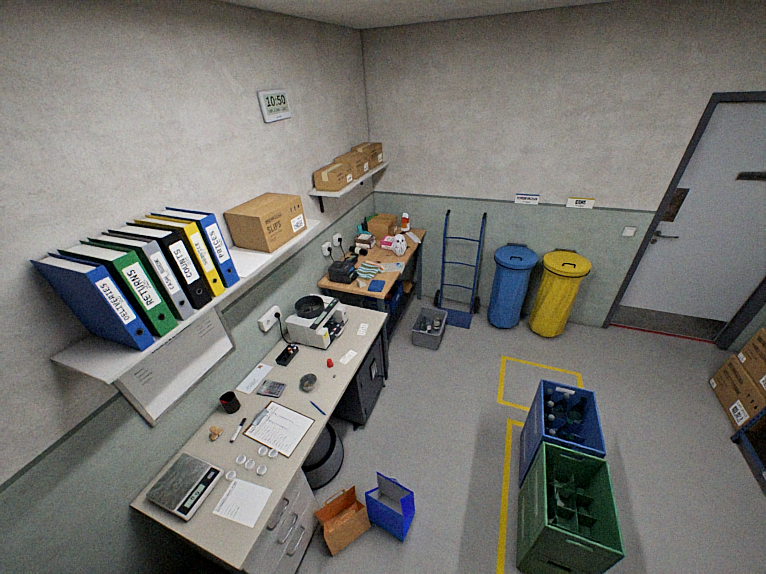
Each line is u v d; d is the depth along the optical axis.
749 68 1.905
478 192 2.903
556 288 2.778
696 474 2.049
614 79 2.147
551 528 1.320
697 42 1.922
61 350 1.072
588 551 1.312
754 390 2.177
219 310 1.655
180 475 1.424
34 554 1.097
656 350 2.931
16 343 0.965
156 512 1.354
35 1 0.884
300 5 1.558
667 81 2.062
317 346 2.105
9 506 1.014
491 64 2.342
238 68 1.531
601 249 2.795
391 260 2.792
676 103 2.104
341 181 2.215
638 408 2.455
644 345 2.990
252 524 1.299
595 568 1.376
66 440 1.129
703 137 2.214
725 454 2.142
